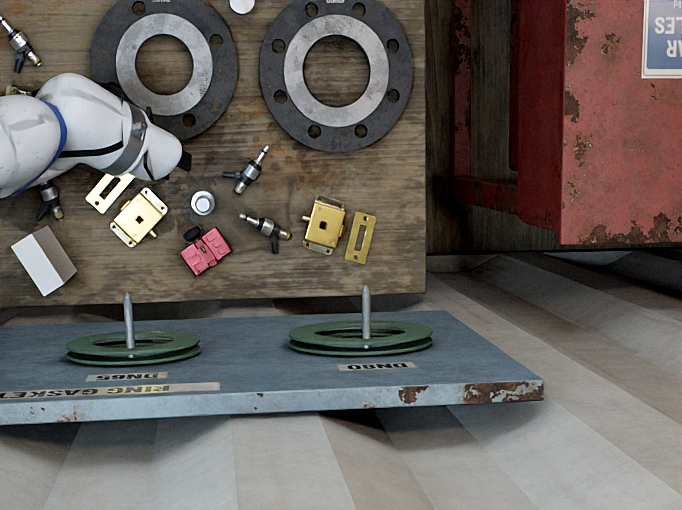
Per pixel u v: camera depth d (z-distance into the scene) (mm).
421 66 1558
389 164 1588
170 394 961
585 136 1401
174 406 958
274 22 1503
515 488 887
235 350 1159
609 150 1409
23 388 995
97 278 1578
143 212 1548
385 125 1558
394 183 1596
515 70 2030
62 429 1068
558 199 1444
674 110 1406
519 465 928
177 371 1057
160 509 826
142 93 1503
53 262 1438
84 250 1565
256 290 1612
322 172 1579
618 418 954
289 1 1513
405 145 1584
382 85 1541
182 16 1486
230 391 968
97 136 1221
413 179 1598
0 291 1565
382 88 1542
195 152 1549
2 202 1533
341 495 759
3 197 1204
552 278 1956
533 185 1552
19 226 1545
